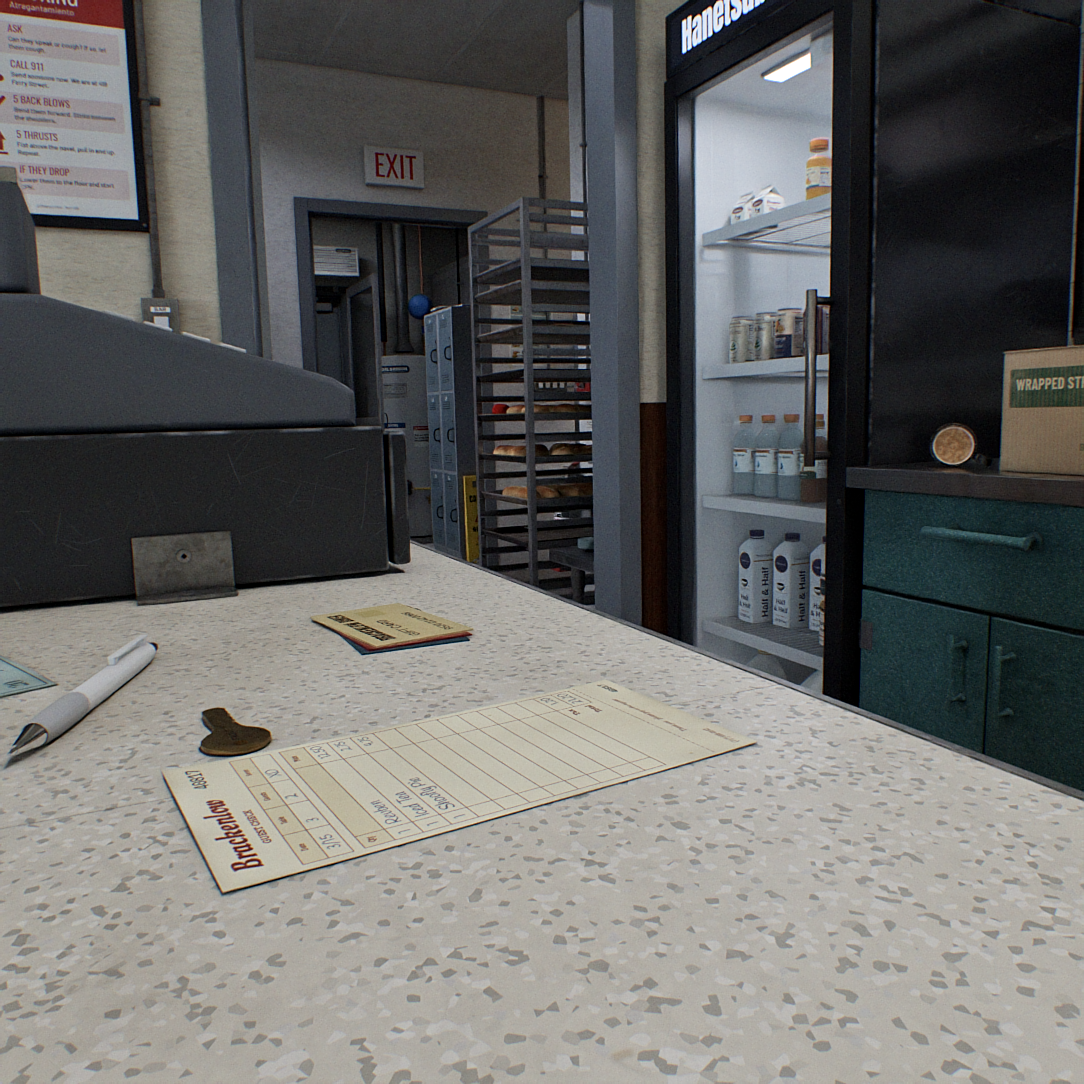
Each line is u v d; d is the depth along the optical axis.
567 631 0.461
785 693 0.351
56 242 1.745
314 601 0.553
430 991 0.172
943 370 1.842
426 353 6.823
